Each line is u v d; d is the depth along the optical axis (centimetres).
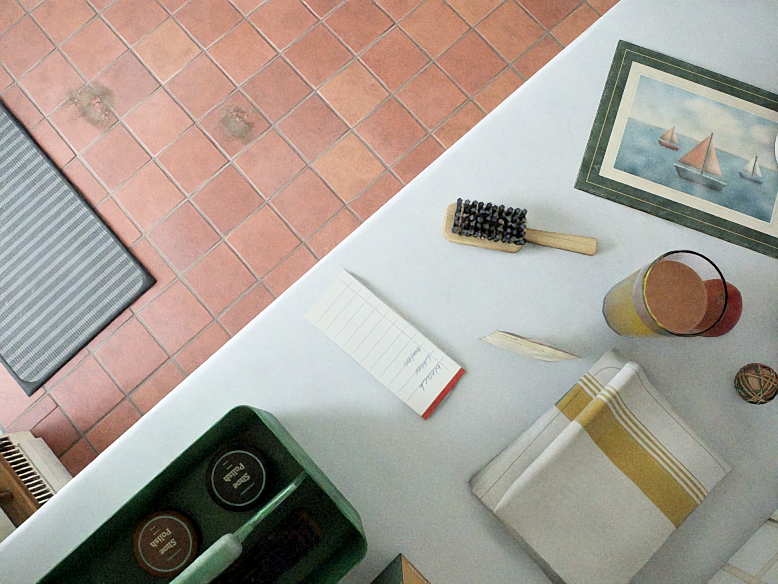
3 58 178.0
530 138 78.7
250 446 70.6
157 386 164.4
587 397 70.7
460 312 75.5
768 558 66.0
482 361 74.7
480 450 73.2
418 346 74.3
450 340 75.0
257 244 169.7
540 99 79.5
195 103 175.8
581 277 76.1
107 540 68.7
